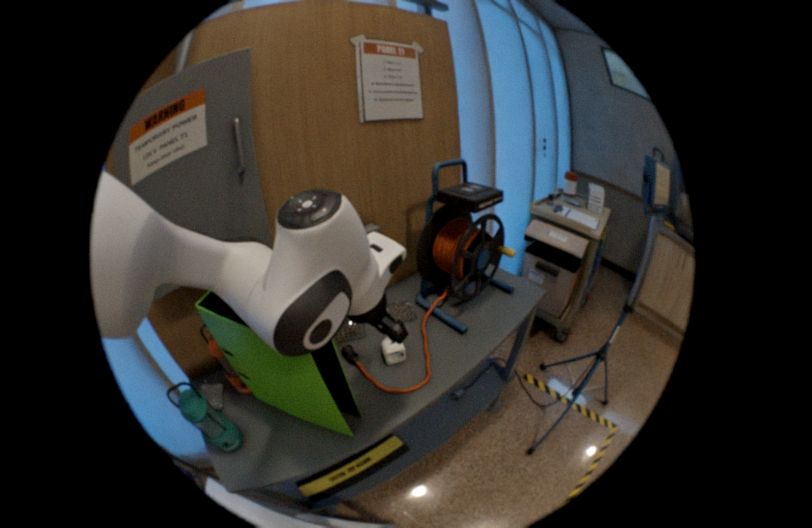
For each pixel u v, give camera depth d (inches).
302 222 9.67
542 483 26.29
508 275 37.87
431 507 28.49
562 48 58.15
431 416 38.90
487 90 41.80
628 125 53.00
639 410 27.60
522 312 30.65
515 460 34.86
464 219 32.50
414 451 32.92
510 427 43.02
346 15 18.67
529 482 28.09
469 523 22.45
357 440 18.44
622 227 75.15
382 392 23.18
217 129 14.33
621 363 45.85
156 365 20.69
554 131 67.52
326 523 21.35
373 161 29.45
